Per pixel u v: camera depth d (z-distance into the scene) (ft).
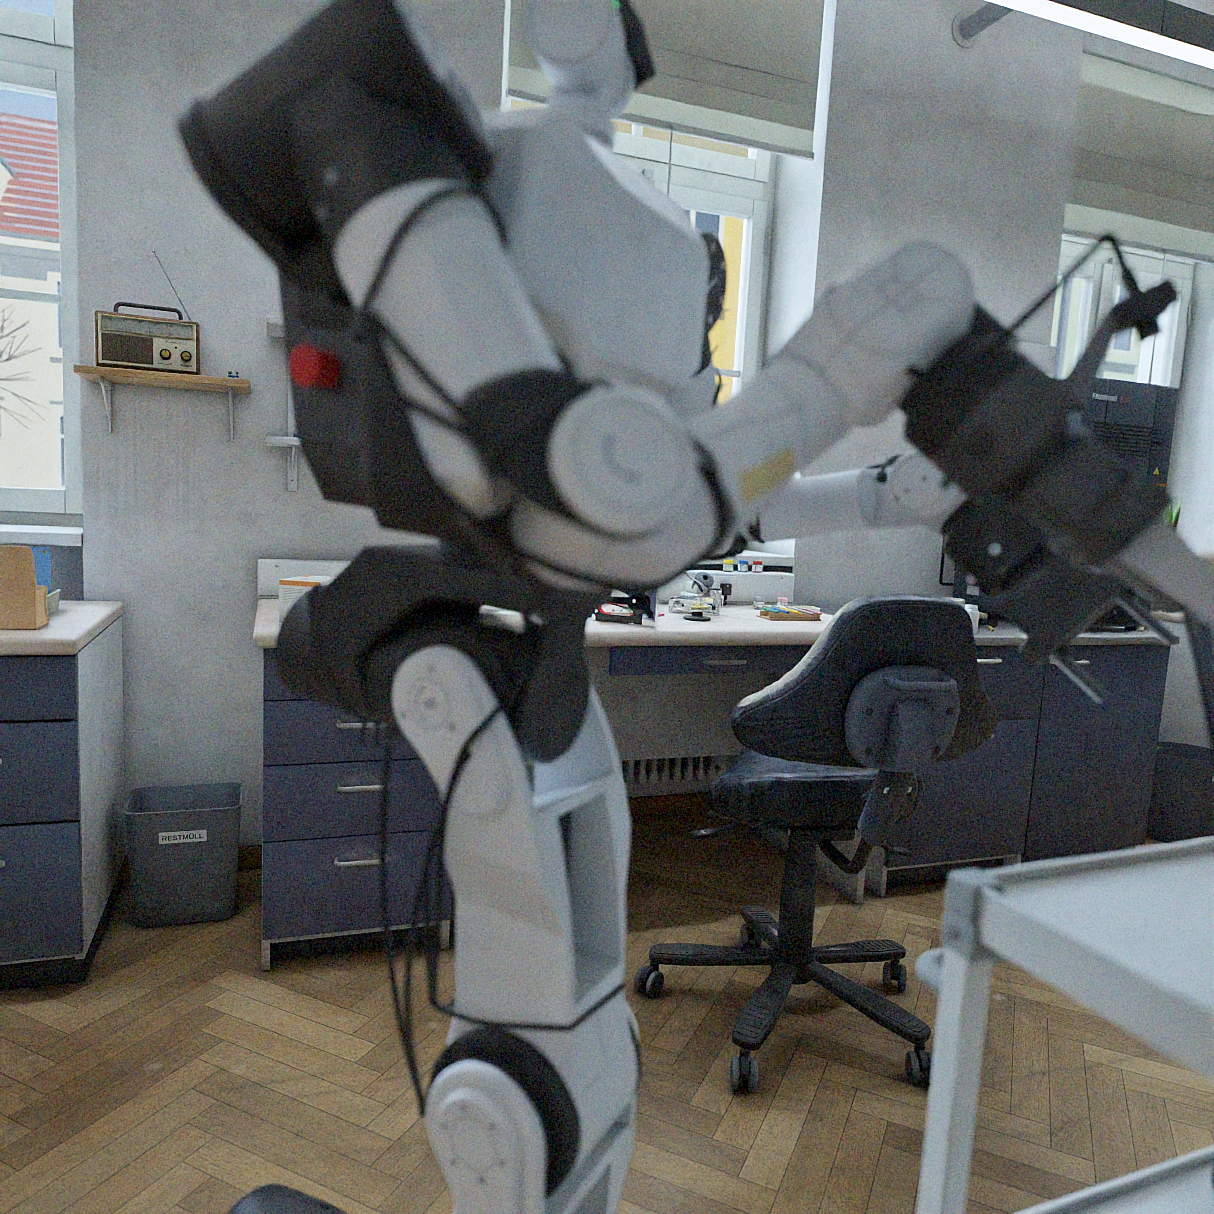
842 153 10.035
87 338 7.838
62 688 6.234
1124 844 9.986
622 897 2.641
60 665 6.211
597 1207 2.755
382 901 2.438
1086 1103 5.931
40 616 6.504
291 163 1.683
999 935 2.118
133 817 7.398
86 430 7.927
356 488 2.423
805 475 10.419
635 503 1.488
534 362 1.581
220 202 1.704
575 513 1.489
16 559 6.240
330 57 1.606
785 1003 6.948
